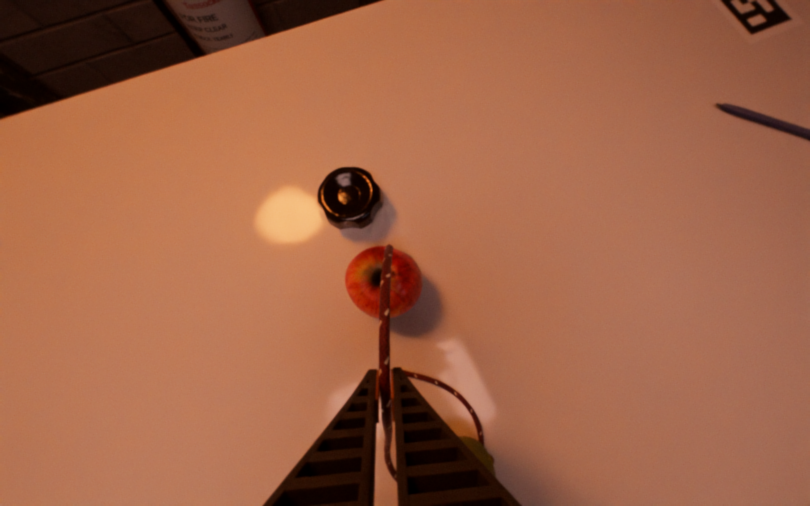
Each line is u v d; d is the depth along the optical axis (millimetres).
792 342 305
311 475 94
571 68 387
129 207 334
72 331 301
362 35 397
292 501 85
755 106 376
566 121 367
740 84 384
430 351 300
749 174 352
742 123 369
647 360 300
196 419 282
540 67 387
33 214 331
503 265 322
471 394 290
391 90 376
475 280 318
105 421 281
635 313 311
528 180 347
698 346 303
